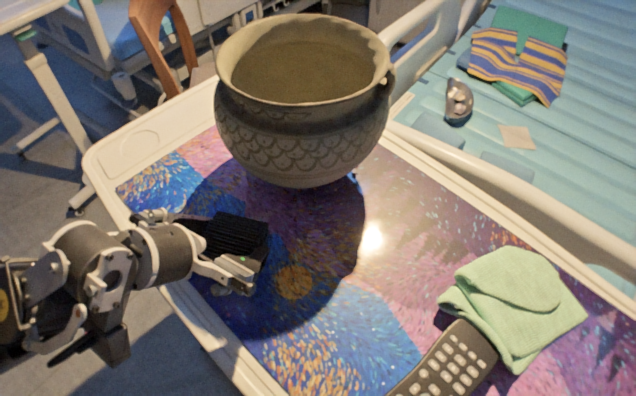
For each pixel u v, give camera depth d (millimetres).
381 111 412
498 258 457
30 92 2321
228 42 432
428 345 410
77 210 1631
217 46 2073
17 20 1047
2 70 2521
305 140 381
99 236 279
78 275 253
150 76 1947
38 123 2109
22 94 2311
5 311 270
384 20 2371
